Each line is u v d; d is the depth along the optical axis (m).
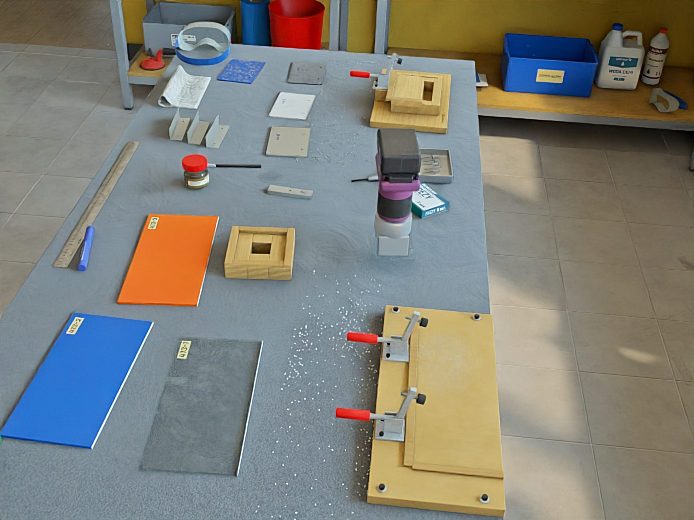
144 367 1.445
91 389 1.392
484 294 1.638
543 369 2.717
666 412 2.580
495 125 4.093
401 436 1.310
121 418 1.349
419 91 2.255
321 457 1.298
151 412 1.362
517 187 3.629
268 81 2.394
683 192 3.639
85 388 1.393
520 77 3.889
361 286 1.646
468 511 1.218
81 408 1.357
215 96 2.305
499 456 1.288
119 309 1.567
